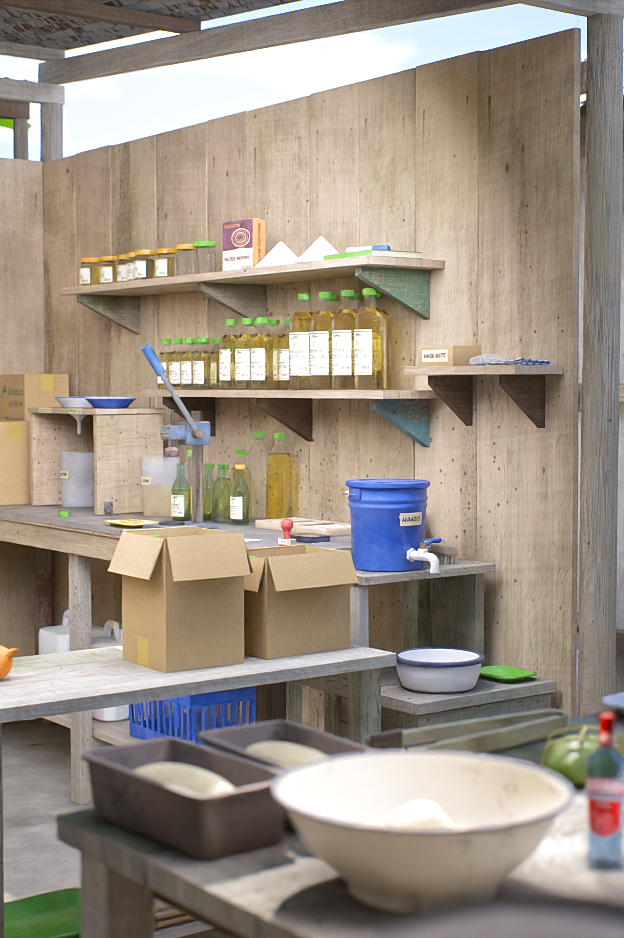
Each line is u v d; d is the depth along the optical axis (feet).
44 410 17.110
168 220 17.253
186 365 15.884
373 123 14.280
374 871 4.523
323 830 4.549
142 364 17.821
